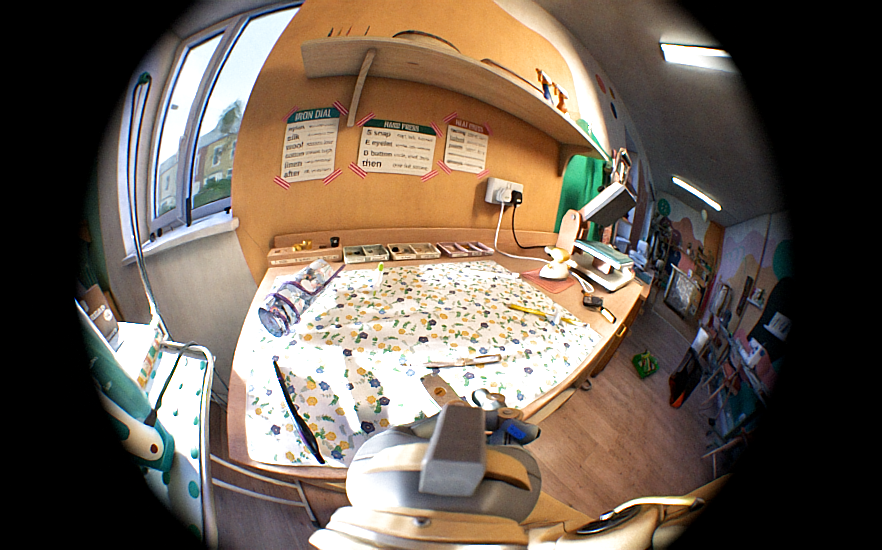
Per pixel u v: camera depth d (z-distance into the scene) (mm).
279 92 258
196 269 299
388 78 385
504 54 435
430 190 597
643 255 1624
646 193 2128
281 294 223
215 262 350
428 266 502
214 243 331
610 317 345
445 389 146
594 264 605
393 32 282
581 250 719
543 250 789
